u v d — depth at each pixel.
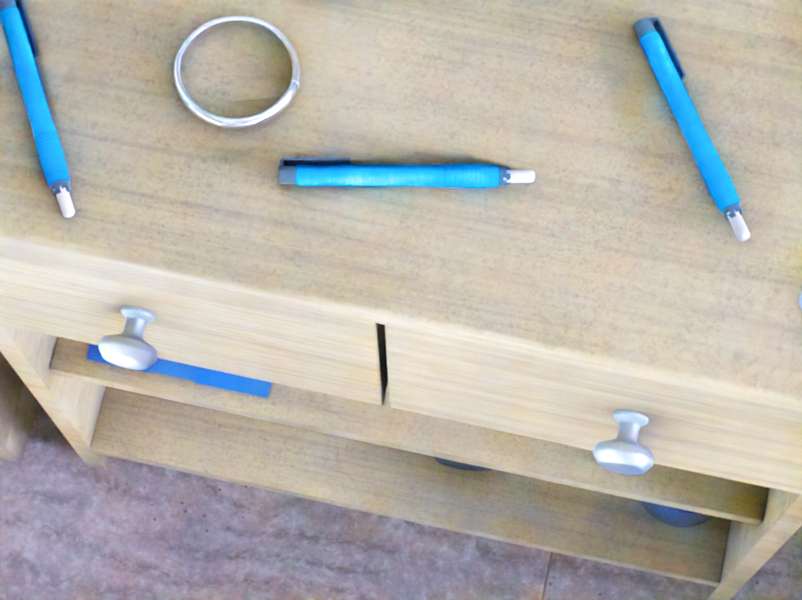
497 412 1.177
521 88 1.045
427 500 1.661
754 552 1.491
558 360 1.016
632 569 1.730
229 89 1.047
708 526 1.652
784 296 1.009
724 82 1.045
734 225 1.012
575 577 1.728
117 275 1.076
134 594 1.727
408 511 1.658
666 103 1.042
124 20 1.059
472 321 1.007
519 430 1.207
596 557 1.646
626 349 1.001
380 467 1.670
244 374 1.226
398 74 1.048
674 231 1.020
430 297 1.011
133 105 1.044
